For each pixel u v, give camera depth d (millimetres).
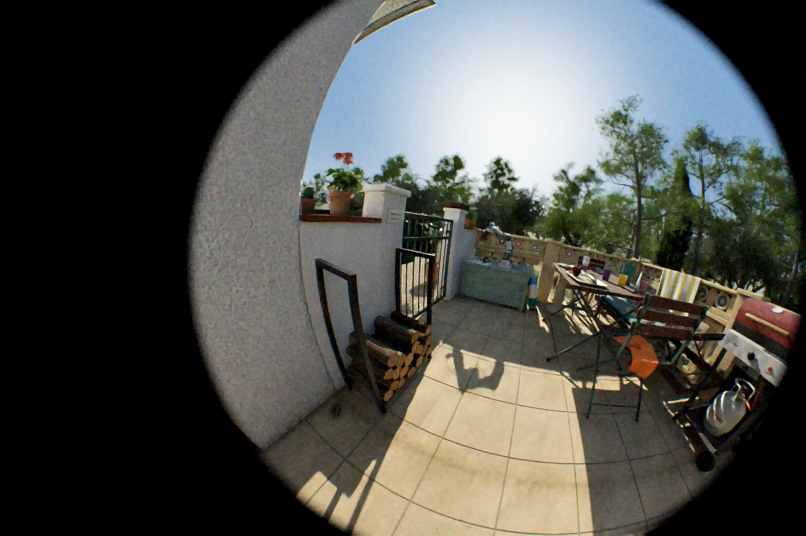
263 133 159
